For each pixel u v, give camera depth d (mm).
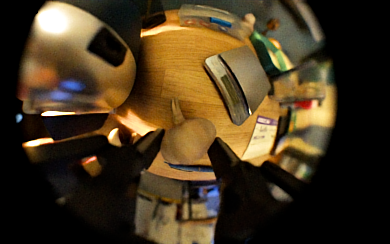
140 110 92
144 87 95
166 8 125
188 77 89
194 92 86
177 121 70
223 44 89
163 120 86
